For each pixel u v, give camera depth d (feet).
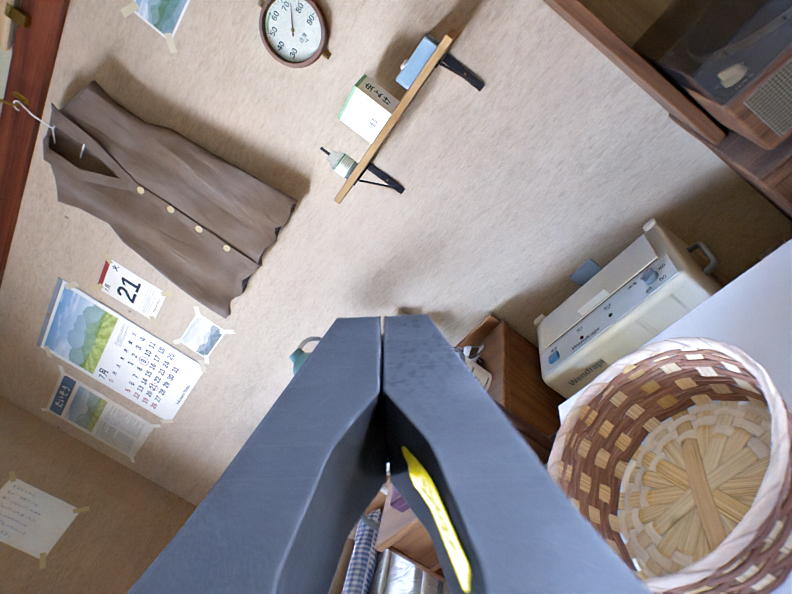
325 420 0.251
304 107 3.530
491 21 3.054
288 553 0.197
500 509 0.208
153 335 4.968
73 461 5.958
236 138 3.741
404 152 3.569
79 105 3.585
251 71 3.466
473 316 4.185
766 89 1.822
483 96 3.283
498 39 3.097
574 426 1.669
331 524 0.251
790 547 1.063
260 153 3.769
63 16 3.466
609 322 2.901
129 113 3.585
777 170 1.946
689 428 1.541
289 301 4.450
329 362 0.286
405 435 0.263
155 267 4.257
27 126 3.923
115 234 4.409
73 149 3.853
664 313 2.761
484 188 3.601
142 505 6.076
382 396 0.279
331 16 3.197
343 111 3.196
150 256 4.219
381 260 4.064
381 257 4.049
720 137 2.349
